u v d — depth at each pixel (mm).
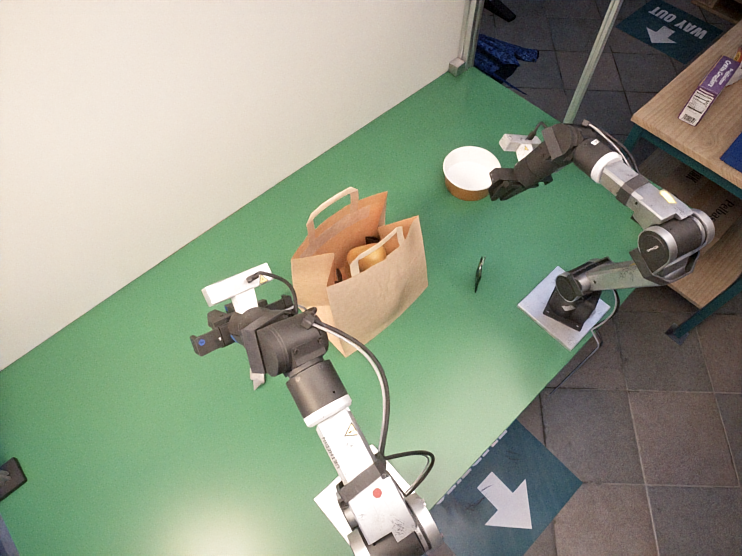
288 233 1258
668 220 747
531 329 1115
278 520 925
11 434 1010
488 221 1268
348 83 1278
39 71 752
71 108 825
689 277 1850
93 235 1026
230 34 946
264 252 1230
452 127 1440
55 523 924
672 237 715
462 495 1663
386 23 1229
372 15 1177
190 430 1012
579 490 1665
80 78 803
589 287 964
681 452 1719
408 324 1126
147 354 1097
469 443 992
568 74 2741
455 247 1229
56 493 951
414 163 1371
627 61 2795
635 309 2005
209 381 1064
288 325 569
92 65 803
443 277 1187
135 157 977
